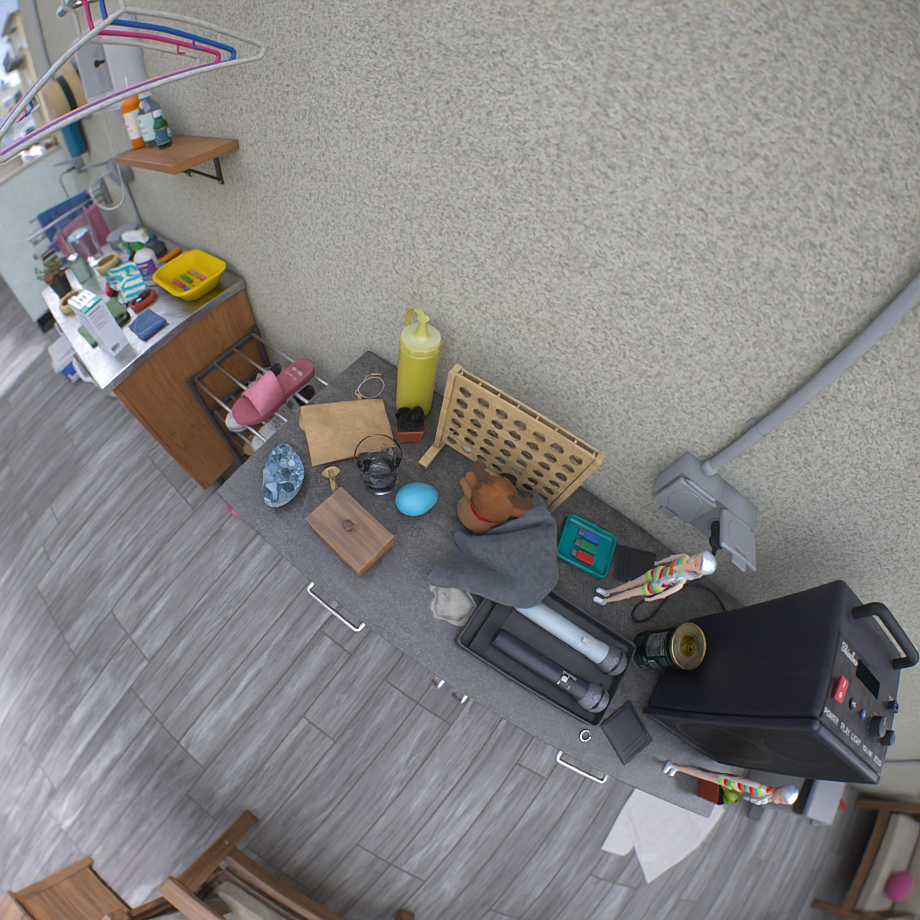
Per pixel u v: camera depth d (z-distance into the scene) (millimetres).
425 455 728
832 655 267
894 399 241
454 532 676
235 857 641
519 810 1026
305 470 694
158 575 1248
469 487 643
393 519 673
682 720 451
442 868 890
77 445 1430
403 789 1035
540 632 605
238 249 849
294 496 668
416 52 290
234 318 1017
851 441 316
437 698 1209
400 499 640
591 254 406
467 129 356
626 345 473
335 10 261
